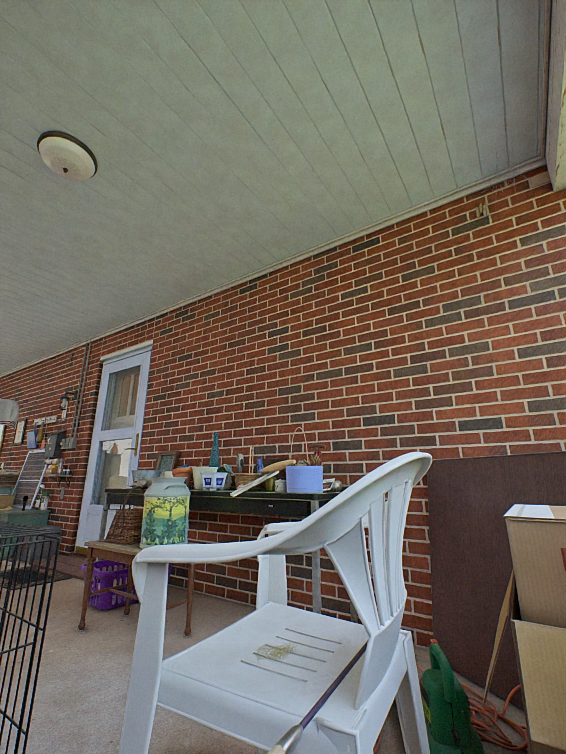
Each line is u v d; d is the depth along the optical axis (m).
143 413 3.579
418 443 2.000
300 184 2.170
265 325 2.877
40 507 4.042
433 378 2.037
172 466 3.017
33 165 2.046
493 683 1.387
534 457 1.425
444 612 1.643
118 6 1.359
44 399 4.893
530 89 1.640
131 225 2.524
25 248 2.779
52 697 1.351
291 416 2.526
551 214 1.895
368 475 0.617
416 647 1.771
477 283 2.027
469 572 1.573
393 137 1.871
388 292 2.327
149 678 0.684
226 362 3.036
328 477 2.258
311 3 1.348
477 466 1.646
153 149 1.945
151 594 0.736
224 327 3.151
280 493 1.873
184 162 2.023
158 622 0.710
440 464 1.840
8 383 5.806
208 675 0.695
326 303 2.588
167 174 2.103
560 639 0.631
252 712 0.611
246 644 0.848
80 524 3.743
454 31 1.430
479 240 2.075
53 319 4.002
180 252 2.820
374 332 2.316
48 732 1.163
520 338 1.839
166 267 3.019
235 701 0.629
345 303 2.495
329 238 2.650
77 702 1.321
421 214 2.326
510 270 1.943
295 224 2.507
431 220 2.275
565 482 1.308
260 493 1.944
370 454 2.140
